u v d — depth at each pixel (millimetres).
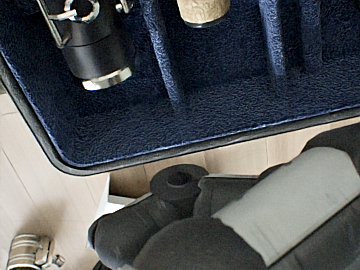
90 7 187
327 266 91
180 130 242
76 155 244
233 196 141
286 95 243
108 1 193
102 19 193
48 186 322
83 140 254
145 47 245
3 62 198
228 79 261
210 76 261
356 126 105
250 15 237
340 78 243
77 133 256
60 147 232
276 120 231
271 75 245
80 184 323
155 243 89
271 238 88
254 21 240
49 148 230
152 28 209
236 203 98
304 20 228
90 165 242
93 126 262
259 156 318
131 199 312
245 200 97
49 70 240
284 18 240
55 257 354
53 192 327
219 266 81
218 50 250
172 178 152
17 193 325
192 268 81
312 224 90
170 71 225
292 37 248
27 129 288
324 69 251
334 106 228
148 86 262
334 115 230
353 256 96
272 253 87
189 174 153
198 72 258
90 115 268
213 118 243
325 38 250
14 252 345
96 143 250
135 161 241
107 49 199
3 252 368
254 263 84
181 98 239
